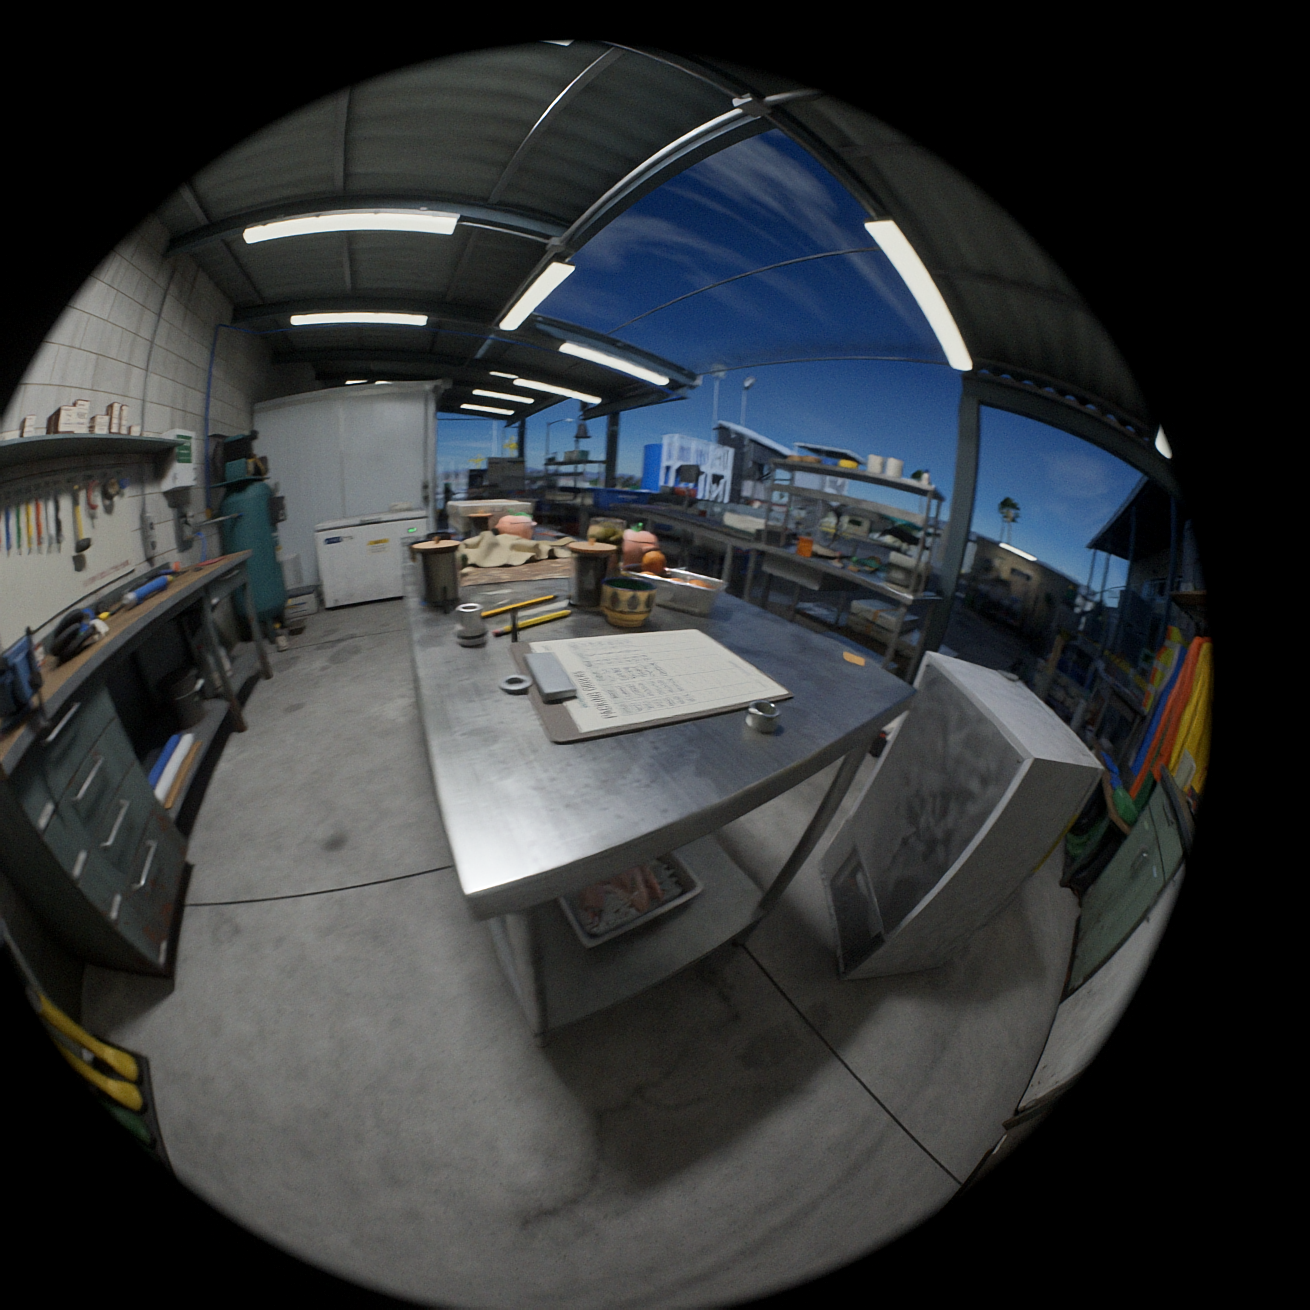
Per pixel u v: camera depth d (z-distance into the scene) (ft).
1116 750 3.163
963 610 23.624
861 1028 1.969
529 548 3.512
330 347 9.629
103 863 1.226
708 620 2.250
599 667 1.561
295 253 3.239
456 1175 1.071
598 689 1.403
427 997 2.467
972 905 1.709
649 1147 1.402
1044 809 1.207
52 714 0.900
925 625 5.674
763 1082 1.778
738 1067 1.952
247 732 5.275
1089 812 2.489
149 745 3.564
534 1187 1.068
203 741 3.954
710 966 2.865
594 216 3.518
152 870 1.932
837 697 1.482
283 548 10.962
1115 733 3.498
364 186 1.871
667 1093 1.828
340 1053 1.784
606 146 1.671
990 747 1.569
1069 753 1.106
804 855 2.273
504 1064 2.037
